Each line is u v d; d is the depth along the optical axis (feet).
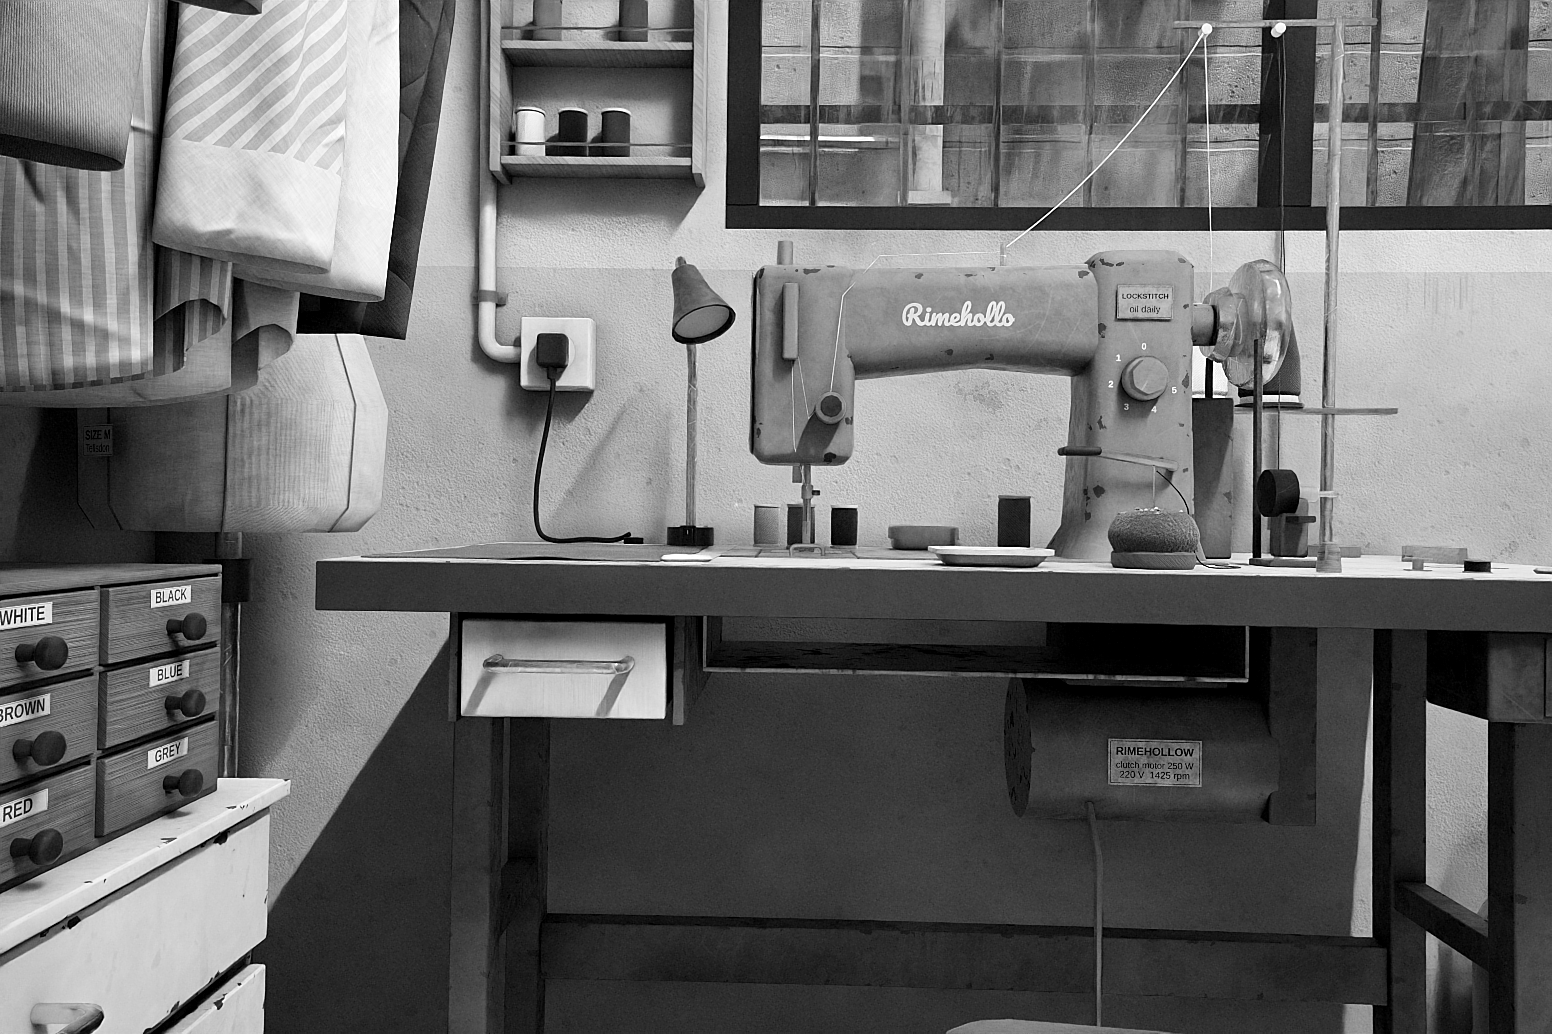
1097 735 3.722
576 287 4.656
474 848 3.346
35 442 3.978
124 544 4.493
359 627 4.679
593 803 4.655
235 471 3.518
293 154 2.180
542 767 4.009
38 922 1.876
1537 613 2.740
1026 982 3.975
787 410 3.493
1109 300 3.448
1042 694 3.810
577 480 4.656
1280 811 3.710
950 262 4.618
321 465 3.594
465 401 4.668
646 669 2.856
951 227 4.683
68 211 2.151
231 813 2.487
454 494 4.669
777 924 4.024
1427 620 2.746
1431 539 4.571
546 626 2.862
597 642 2.859
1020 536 4.002
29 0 1.482
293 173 2.181
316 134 2.236
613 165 4.473
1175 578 2.761
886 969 3.987
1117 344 3.445
